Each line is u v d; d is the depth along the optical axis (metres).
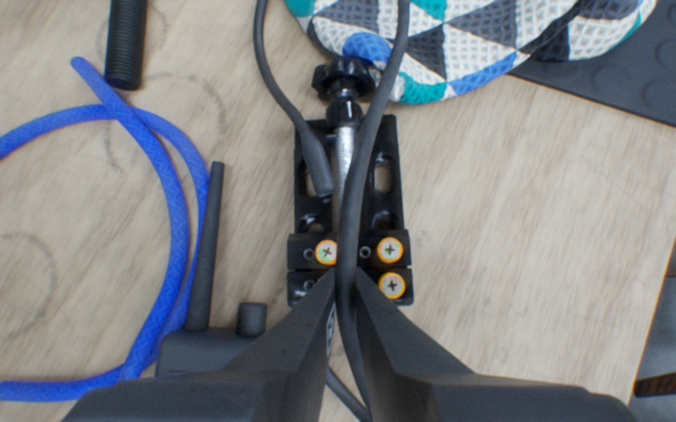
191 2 0.246
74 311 0.210
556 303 0.185
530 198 0.197
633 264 0.185
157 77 0.237
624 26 0.184
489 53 0.196
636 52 0.204
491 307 0.188
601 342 0.180
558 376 0.179
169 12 0.246
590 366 0.178
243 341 0.167
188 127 0.227
